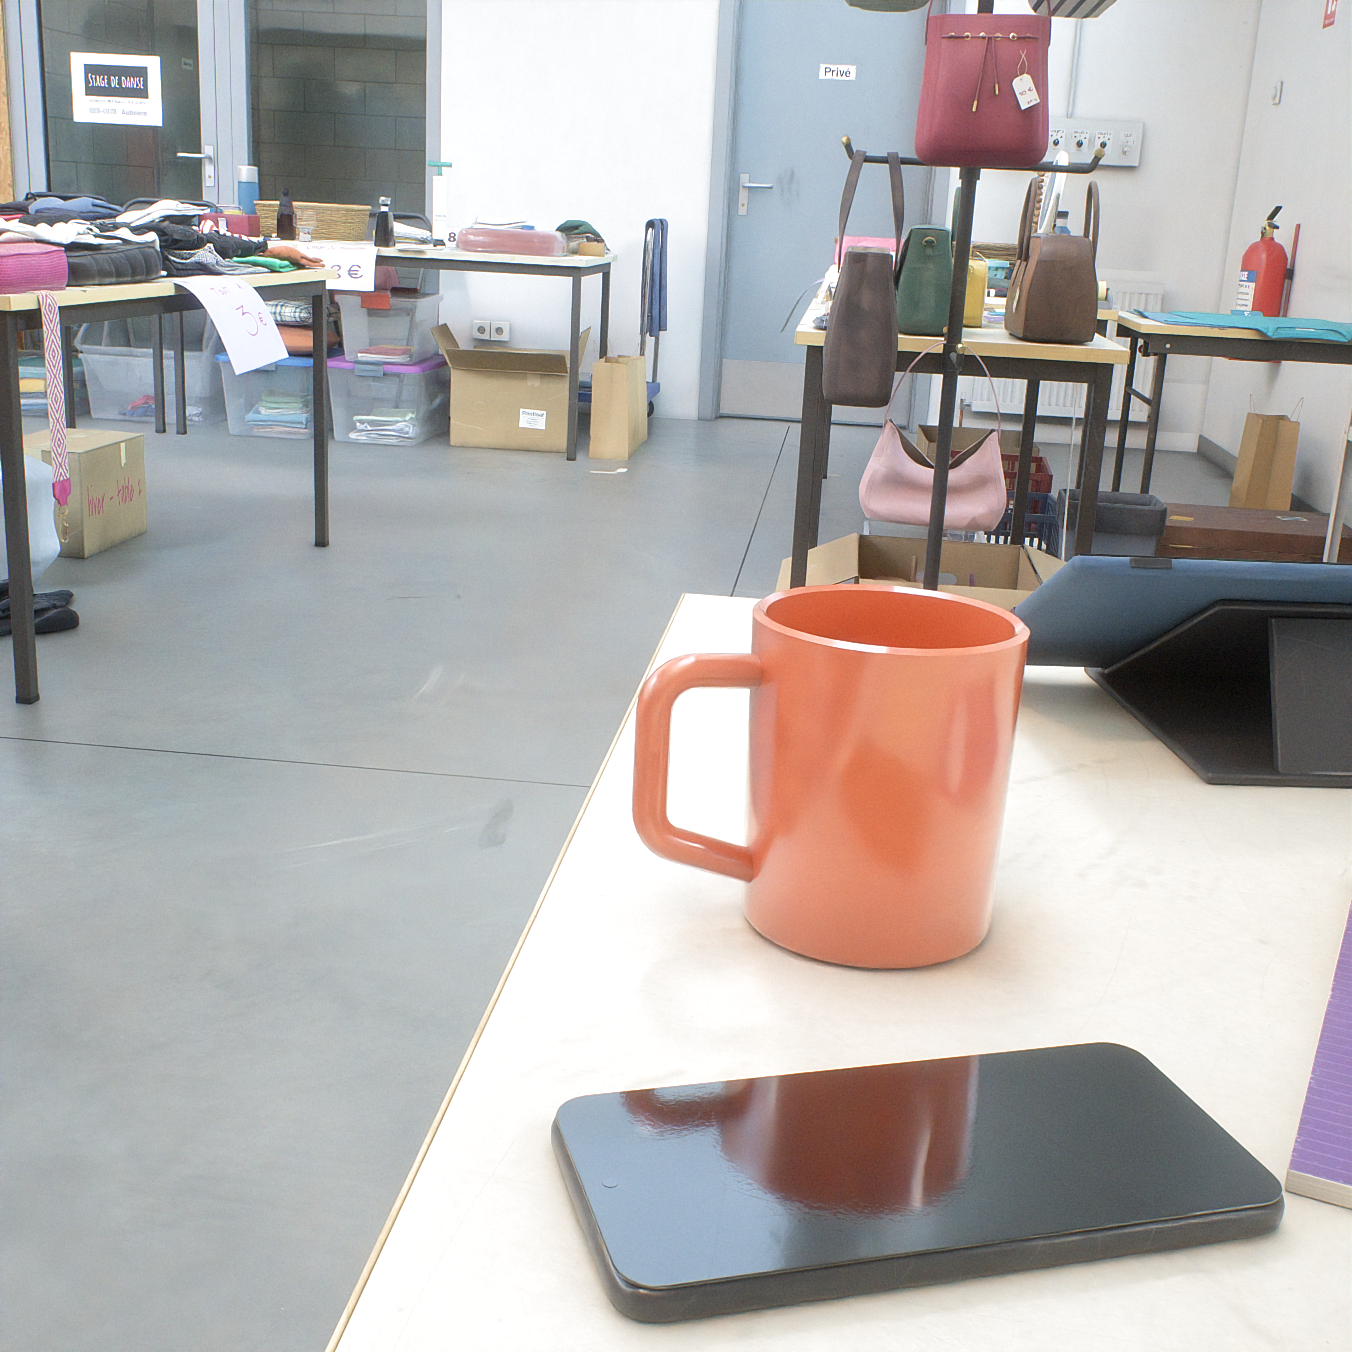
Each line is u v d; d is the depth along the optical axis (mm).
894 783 446
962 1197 345
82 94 7476
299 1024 1920
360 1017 1944
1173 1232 342
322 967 2063
